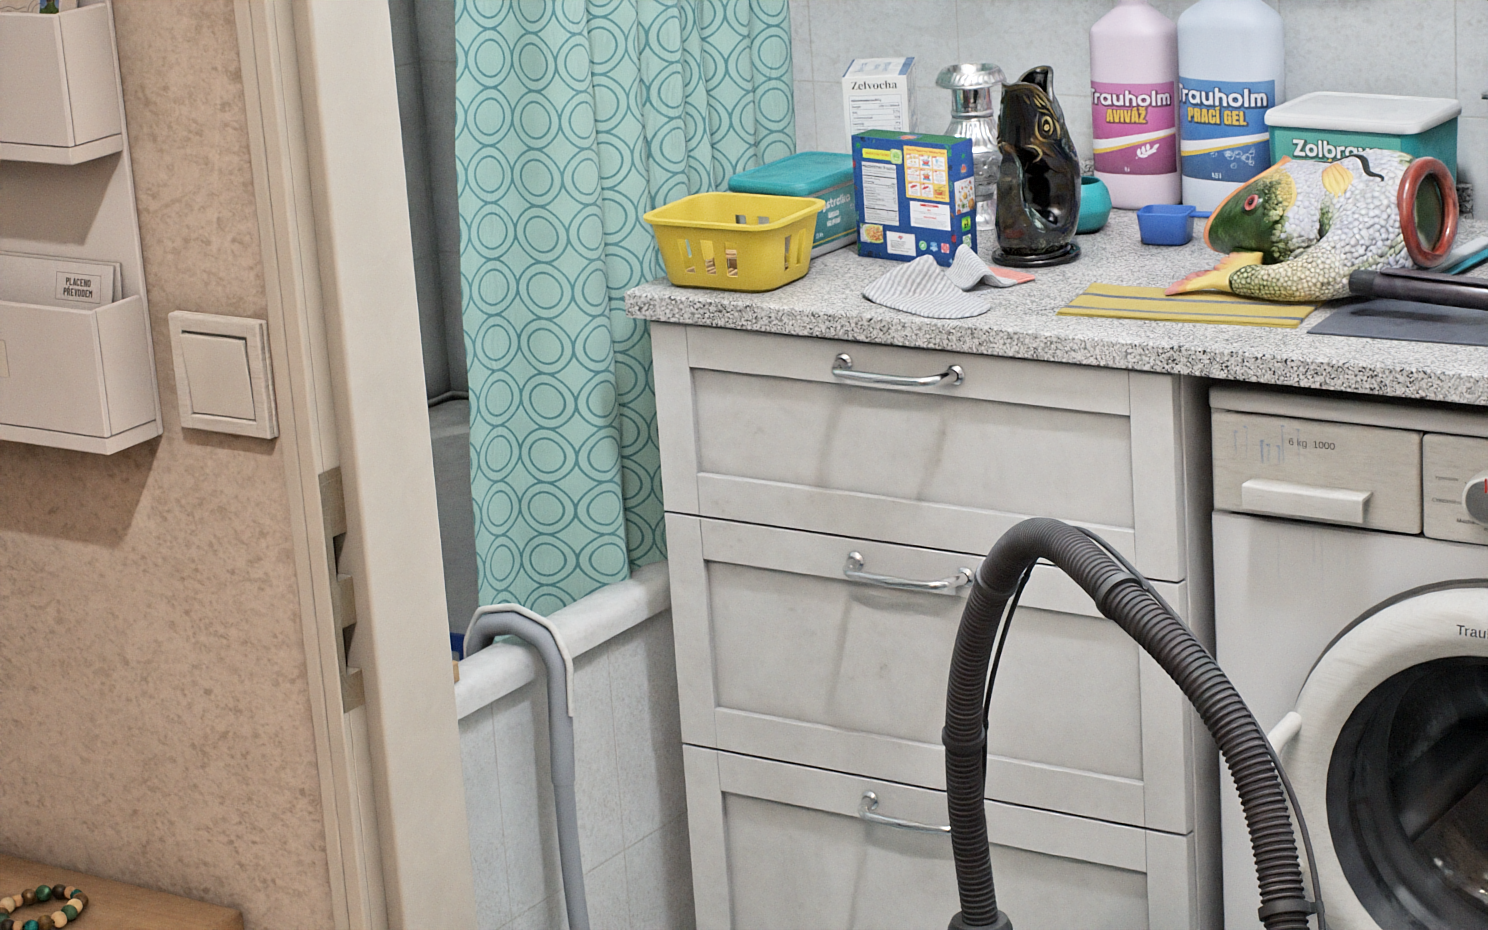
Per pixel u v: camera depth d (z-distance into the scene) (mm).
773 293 3464
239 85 2233
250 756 2402
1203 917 3375
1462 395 3023
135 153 2302
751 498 3510
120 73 2290
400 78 4323
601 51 3580
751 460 3507
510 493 3636
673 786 3763
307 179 2236
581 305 3576
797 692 3557
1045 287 3414
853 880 3584
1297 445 3175
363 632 2325
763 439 3491
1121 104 3684
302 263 2241
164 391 2349
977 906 2926
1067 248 3513
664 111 3679
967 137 3506
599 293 3588
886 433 3404
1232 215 3368
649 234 3656
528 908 3562
